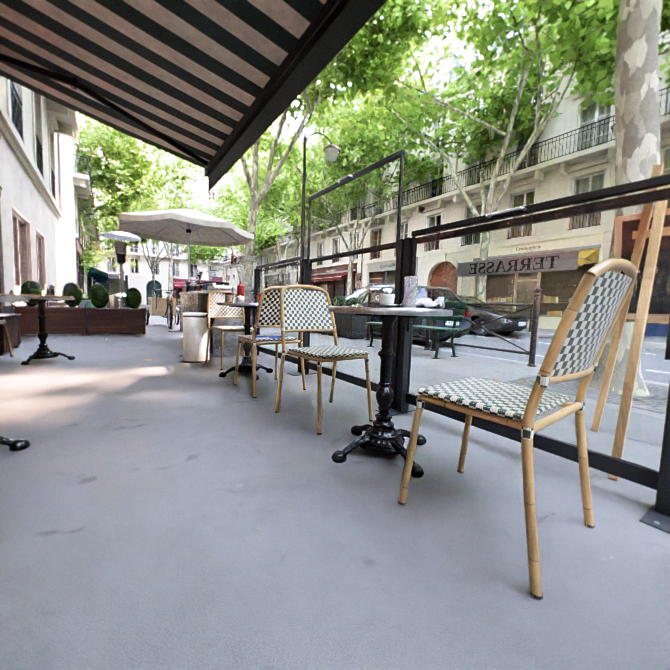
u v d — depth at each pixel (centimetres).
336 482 137.1
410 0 1013.7
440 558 97.1
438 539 105.1
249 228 1178.0
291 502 122.2
